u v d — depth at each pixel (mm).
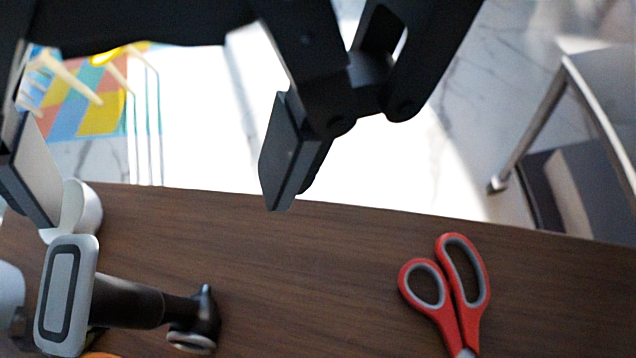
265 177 110
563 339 140
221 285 329
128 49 1491
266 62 1295
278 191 98
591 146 345
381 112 73
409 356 215
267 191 109
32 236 540
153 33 52
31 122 90
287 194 99
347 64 51
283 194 99
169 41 54
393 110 66
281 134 90
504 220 660
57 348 162
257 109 1245
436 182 807
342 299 261
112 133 1687
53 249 188
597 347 117
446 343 196
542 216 462
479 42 790
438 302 211
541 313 159
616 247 123
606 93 206
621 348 102
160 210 402
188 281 351
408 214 249
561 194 418
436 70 55
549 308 155
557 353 140
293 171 89
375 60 68
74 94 2076
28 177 87
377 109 73
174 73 1581
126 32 51
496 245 197
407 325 224
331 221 287
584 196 348
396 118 69
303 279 286
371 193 916
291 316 281
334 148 1025
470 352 184
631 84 176
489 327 184
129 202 436
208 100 1402
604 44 462
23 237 555
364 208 273
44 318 175
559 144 577
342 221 282
